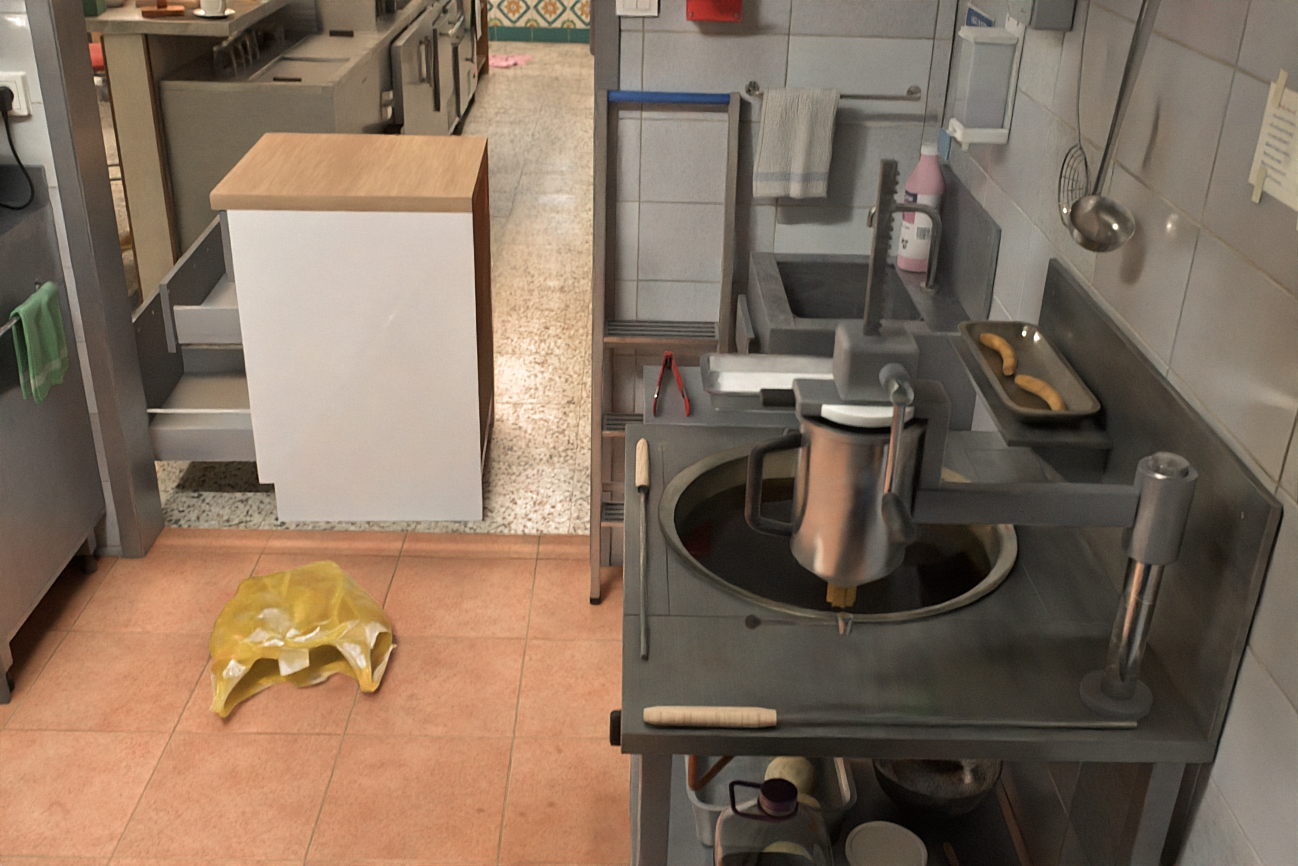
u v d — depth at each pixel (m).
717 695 1.479
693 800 1.999
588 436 3.868
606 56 2.669
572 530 3.371
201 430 3.273
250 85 4.070
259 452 3.277
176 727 2.627
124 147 4.129
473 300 3.127
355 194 3.009
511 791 2.483
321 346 3.160
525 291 4.982
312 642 2.771
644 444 1.999
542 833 2.384
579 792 2.485
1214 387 1.461
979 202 2.450
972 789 2.161
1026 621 1.632
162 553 3.214
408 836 2.368
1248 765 1.365
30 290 2.708
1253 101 1.384
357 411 3.241
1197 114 1.520
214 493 3.494
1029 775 2.085
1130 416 1.664
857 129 2.748
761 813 1.694
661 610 1.630
